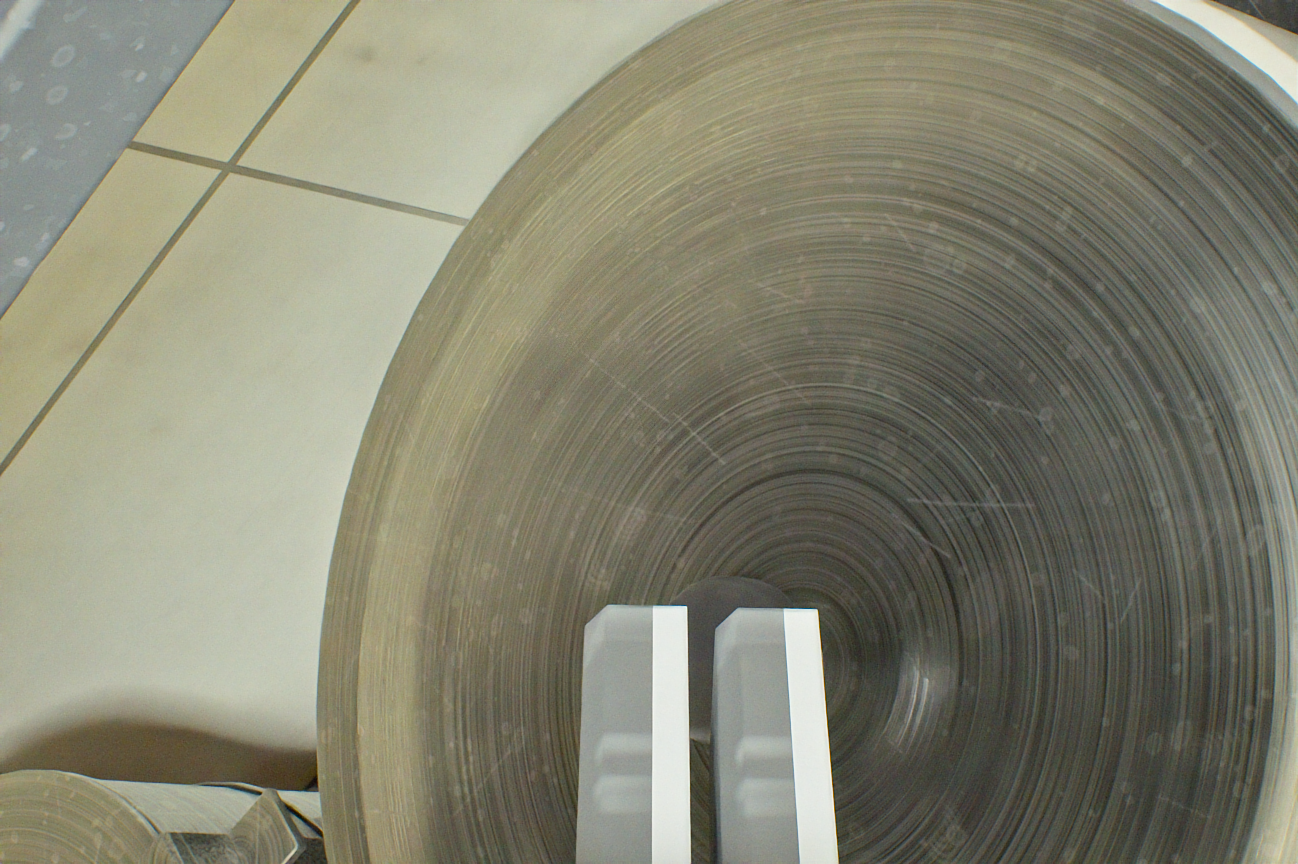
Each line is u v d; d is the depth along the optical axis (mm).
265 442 780
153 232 706
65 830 712
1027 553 532
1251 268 515
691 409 583
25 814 722
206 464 776
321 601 841
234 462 780
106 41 315
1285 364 508
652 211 596
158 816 710
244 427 772
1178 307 519
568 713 593
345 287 751
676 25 606
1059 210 537
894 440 552
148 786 734
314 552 823
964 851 532
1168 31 532
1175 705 510
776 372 571
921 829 538
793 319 570
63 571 780
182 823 712
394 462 638
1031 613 530
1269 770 498
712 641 540
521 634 603
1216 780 504
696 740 544
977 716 534
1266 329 511
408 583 626
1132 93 535
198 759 869
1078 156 537
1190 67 529
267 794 692
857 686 550
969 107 553
